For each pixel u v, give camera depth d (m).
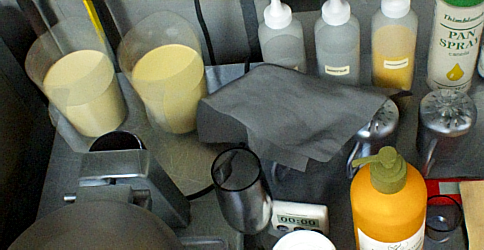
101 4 0.995
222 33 1.110
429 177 0.870
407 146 0.913
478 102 0.936
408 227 0.699
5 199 0.965
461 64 0.889
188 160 0.956
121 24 1.099
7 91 0.991
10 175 0.984
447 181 0.856
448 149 0.848
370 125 0.835
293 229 0.852
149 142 0.985
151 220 0.669
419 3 1.038
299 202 0.890
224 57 1.160
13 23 1.106
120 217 0.671
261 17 1.075
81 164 0.758
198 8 0.900
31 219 1.041
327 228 0.836
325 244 0.770
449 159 0.868
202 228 0.835
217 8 1.062
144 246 0.647
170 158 0.963
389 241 0.719
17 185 1.003
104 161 0.752
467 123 0.818
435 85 0.942
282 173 0.895
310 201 0.889
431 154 0.828
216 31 1.106
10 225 0.974
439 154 0.862
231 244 0.816
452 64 0.889
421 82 0.971
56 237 0.664
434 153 0.865
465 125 0.818
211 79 1.035
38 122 1.087
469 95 0.945
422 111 0.839
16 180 1.001
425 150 0.874
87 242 0.655
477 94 0.944
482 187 0.838
